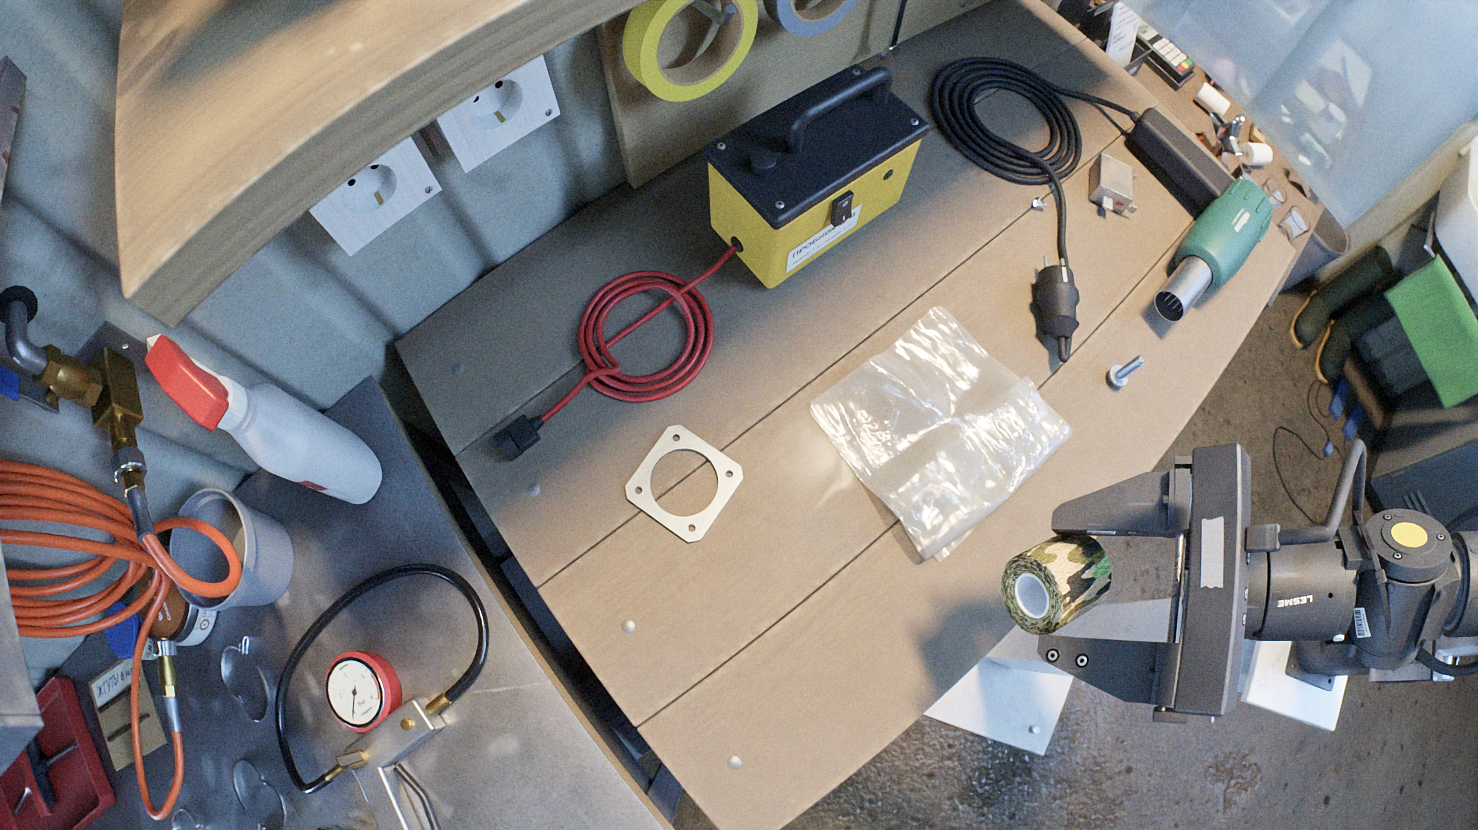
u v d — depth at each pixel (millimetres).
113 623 393
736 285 581
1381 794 1030
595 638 481
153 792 415
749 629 484
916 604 489
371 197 381
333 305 484
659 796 568
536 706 479
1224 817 1093
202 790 425
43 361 239
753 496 519
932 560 501
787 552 504
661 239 598
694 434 531
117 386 305
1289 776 1107
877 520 512
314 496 534
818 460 529
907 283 583
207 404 322
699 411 543
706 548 505
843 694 466
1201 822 1097
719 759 449
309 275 444
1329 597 220
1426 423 1169
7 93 139
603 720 619
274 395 416
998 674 1251
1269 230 621
